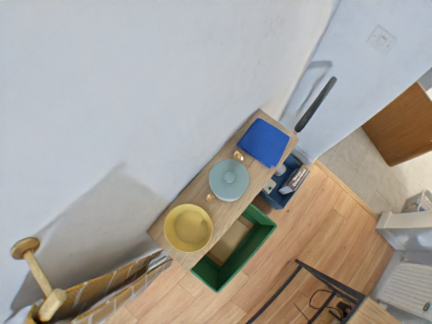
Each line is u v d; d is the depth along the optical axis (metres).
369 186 1.484
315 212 1.449
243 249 1.309
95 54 0.101
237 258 1.252
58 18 0.064
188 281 1.332
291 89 0.839
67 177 0.149
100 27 0.090
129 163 0.227
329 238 1.383
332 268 1.309
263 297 1.277
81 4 0.069
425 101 0.877
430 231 0.801
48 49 0.072
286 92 0.784
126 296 0.351
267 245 1.395
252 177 0.515
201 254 0.463
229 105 0.369
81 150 0.147
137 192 0.298
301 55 0.549
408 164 1.522
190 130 0.308
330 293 1.247
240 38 0.226
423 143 1.039
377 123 1.431
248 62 0.298
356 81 0.670
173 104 0.221
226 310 1.256
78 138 0.136
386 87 0.569
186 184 0.505
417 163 1.520
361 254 1.320
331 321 1.166
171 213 0.454
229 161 0.434
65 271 0.238
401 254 1.185
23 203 0.113
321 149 1.255
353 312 0.513
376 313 0.482
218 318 1.237
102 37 0.097
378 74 0.560
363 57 0.560
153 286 1.320
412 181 1.469
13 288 0.133
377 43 0.463
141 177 0.277
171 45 0.151
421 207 1.314
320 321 1.177
